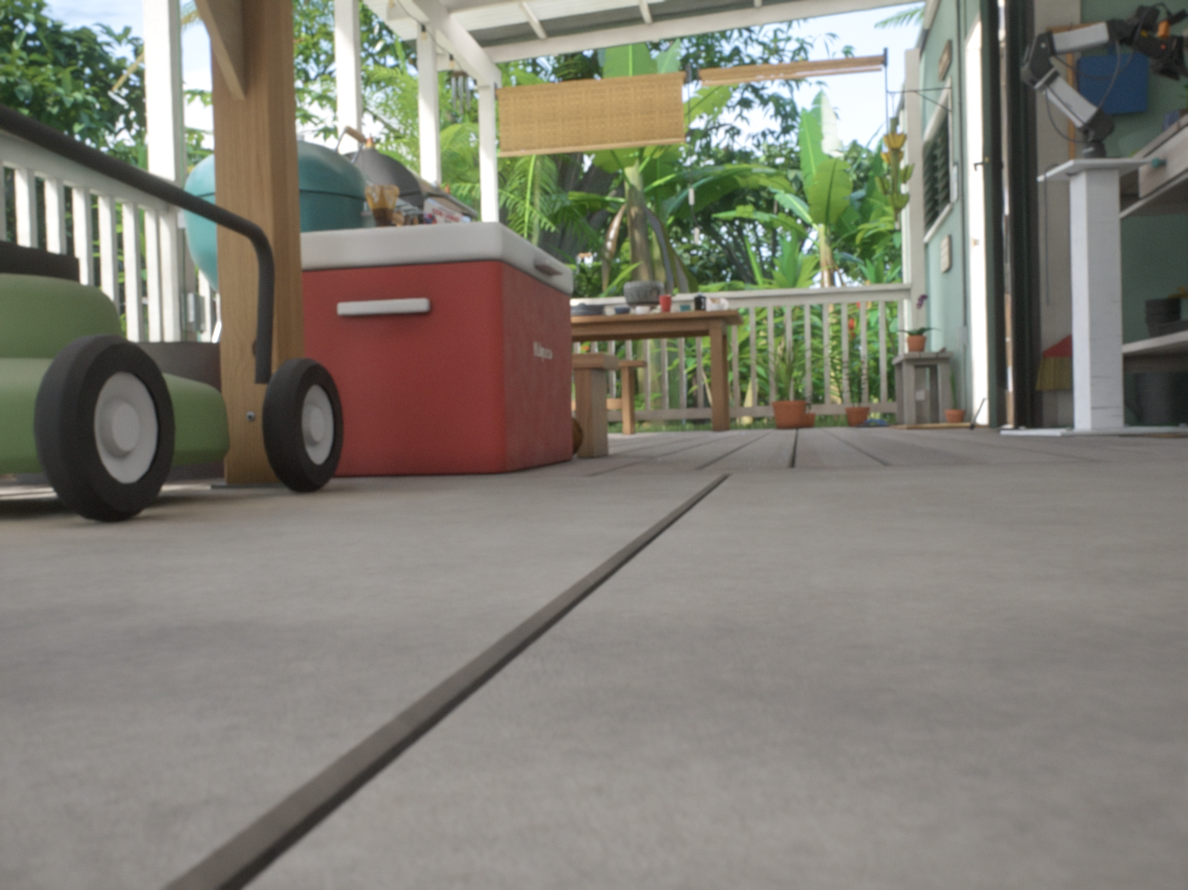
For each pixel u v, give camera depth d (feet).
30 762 0.872
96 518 3.252
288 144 5.294
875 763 0.806
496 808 0.735
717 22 25.348
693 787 0.765
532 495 4.003
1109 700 0.961
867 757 0.821
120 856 0.671
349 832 0.699
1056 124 14.388
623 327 23.299
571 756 0.845
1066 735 0.861
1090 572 1.714
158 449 3.607
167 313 12.803
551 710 0.983
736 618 1.410
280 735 0.928
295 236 5.343
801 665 1.132
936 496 3.373
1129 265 14.322
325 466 4.696
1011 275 16.484
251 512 3.566
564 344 7.345
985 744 0.844
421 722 1.006
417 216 13.912
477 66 25.228
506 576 1.868
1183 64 11.038
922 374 24.661
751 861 0.635
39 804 0.771
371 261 5.899
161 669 1.205
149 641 1.372
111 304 4.205
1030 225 14.988
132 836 0.704
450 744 0.887
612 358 8.582
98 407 3.231
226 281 5.170
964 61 20.388
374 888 0.613
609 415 26.068
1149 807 0.701
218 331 10.672
